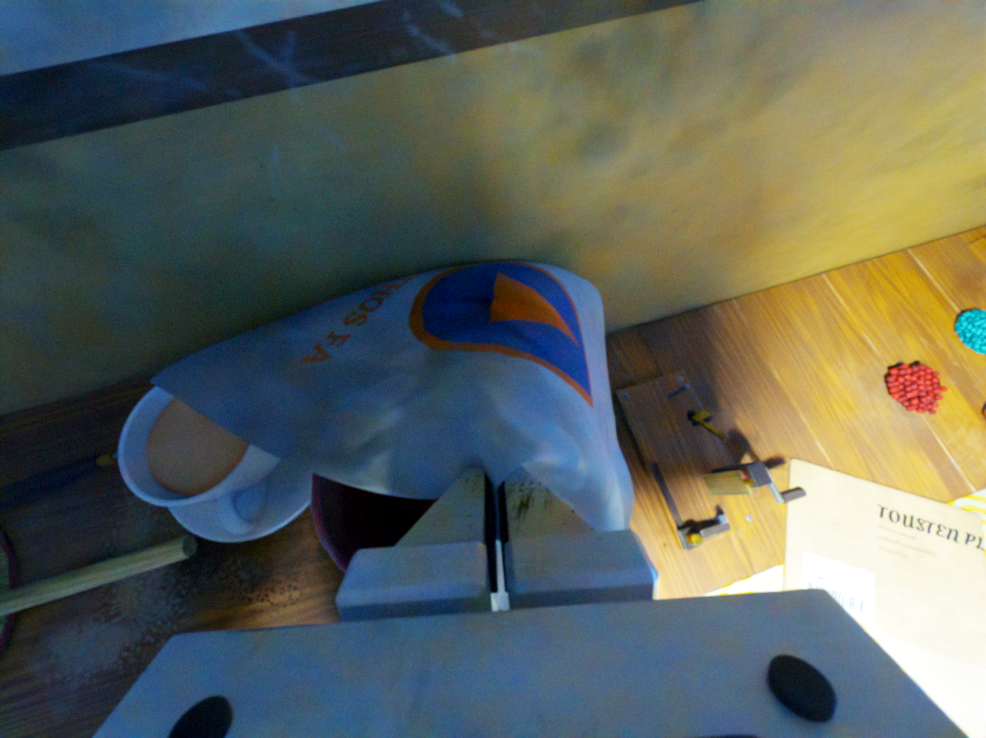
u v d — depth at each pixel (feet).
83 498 0.893
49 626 0.805
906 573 1.428
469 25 0.493
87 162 0.509
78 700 0.761
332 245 0.776
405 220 0.771
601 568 0.211
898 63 0.771
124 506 0.885
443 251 0.896
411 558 0.228
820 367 1.727
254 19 0.427
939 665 1.329
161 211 0.603
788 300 1.846
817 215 1.303
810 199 1.185
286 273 0.811
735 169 0.935
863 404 1.666
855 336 1.776
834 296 1.849
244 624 0.801
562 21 0.521
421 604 0.207
